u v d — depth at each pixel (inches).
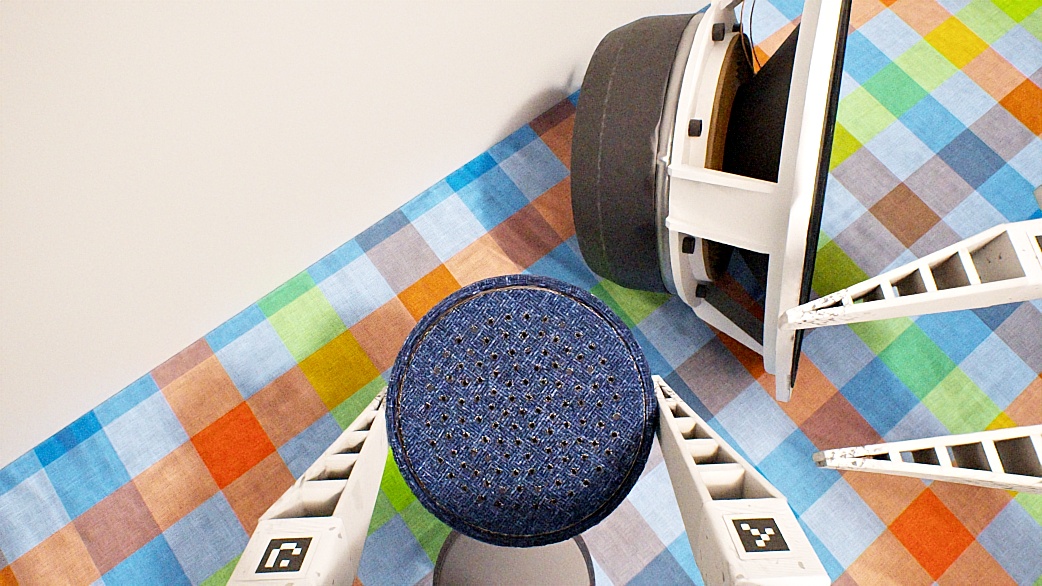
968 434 6.45
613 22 20.37
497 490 7.15
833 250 20.94
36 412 16.76
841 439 18.92
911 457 18.82
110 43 10.08
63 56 9.76
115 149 11.75
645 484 18.30
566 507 7.17
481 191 21.21
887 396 19.39
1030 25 24.33
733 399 19.20
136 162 12.31
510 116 20.90
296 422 18.54
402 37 14.43
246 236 16.62
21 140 10.40
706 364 19.53
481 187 21.26
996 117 22.89
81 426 18.30
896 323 20.18
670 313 20.03
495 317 7.27
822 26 10.48
